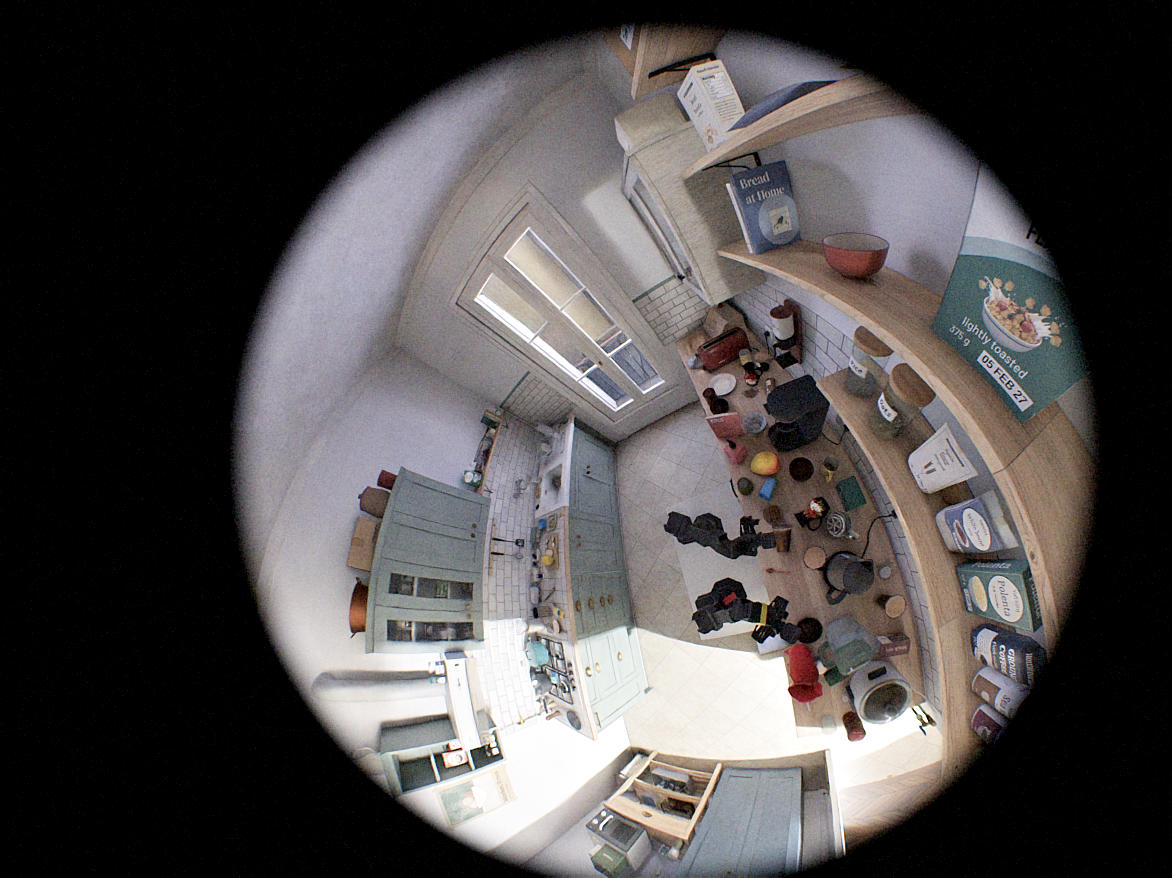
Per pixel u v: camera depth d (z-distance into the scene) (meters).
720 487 1.253
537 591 1.401
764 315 0.970
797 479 0.835
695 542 1.194
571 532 1.639
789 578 0.715
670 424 2.604
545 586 1.430
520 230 0.708
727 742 0.804
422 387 1.101
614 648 1.356
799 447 0.908
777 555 0.783
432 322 0.902
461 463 1.358
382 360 0.707
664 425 2.650
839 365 0.572
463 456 1.394
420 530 0.728
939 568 0.171
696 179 0.336
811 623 0.573
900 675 0.220
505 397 1.850
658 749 0.948
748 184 0.226
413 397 1.011
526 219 0.661
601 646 1.278
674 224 0.487
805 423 0.788
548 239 0.833
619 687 1.131
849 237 0.183
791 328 0.699
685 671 1.347
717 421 0.997
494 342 1.307
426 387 1.140
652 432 2.709
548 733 0.702
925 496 0.239
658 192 0.375
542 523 1.743
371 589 0.321
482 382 1.594
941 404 0.214
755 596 0.899
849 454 0.762
